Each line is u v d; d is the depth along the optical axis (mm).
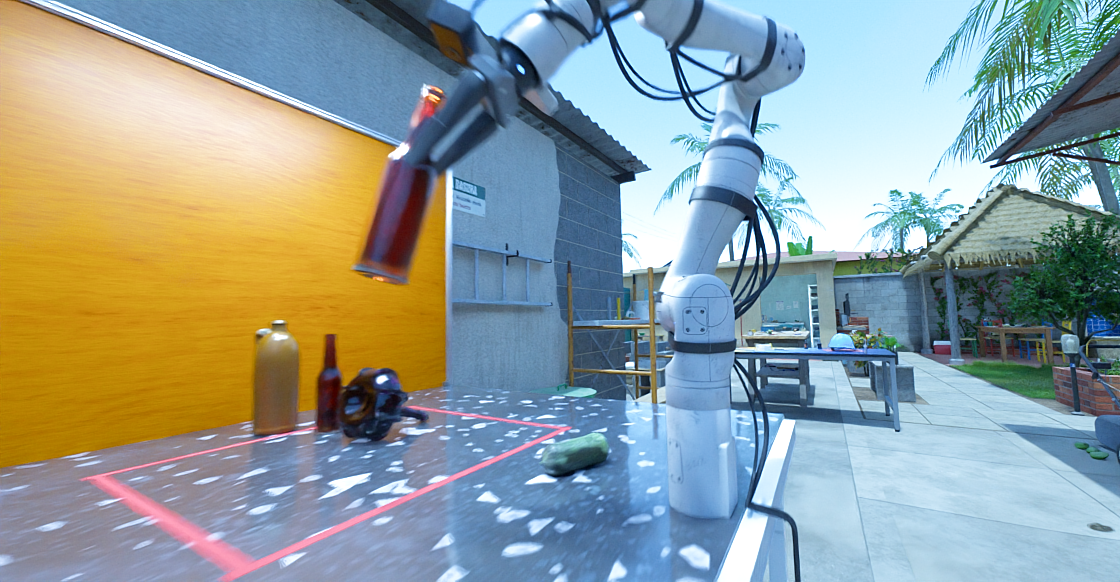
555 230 3603
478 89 469
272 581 449
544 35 499
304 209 1354
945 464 3121
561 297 3639
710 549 493
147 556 505
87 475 787
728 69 706
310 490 690
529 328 3211
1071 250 6754
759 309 10901
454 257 2593
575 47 534
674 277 669
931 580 1781
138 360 1011
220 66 1608
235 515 606
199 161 1130
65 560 499
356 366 1476
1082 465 3062
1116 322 6818
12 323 860
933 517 2322
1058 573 1813
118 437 977
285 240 1301
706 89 682
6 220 860
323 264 1397
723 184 633
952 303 9003
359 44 2112
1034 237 8356
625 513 590
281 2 1808
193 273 1106
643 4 540
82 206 950
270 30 1764
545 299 3417
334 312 1420
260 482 729
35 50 903
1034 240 8297
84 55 966
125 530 571
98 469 819
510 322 3021
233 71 1643
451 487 694
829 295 10109
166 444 979
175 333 1070
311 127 1387
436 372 1778
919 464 3128
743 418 1123
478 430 1057
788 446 890
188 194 1107
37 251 893
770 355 4588
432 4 2268
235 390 1170
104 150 984
